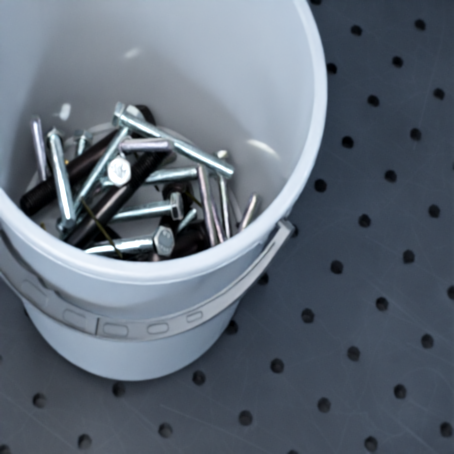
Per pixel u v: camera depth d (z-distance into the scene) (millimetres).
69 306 791
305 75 828
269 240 1023
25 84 923
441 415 968
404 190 1055
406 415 966
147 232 1008
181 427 948
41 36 907
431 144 1077
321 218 1036
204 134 1025
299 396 967
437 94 1112
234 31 915
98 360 910
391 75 1105
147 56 981
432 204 1051
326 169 1057
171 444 941
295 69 850
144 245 916
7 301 981
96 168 972
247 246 746
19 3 856
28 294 804
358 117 1083
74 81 979
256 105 935
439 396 975
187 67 979
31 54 909
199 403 958
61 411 945
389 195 1051
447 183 1061
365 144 1071
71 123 1017
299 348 984
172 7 932
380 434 958
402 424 963
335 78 1098
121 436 941
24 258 810
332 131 1074
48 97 966
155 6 935
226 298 766
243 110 958
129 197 952
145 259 941
